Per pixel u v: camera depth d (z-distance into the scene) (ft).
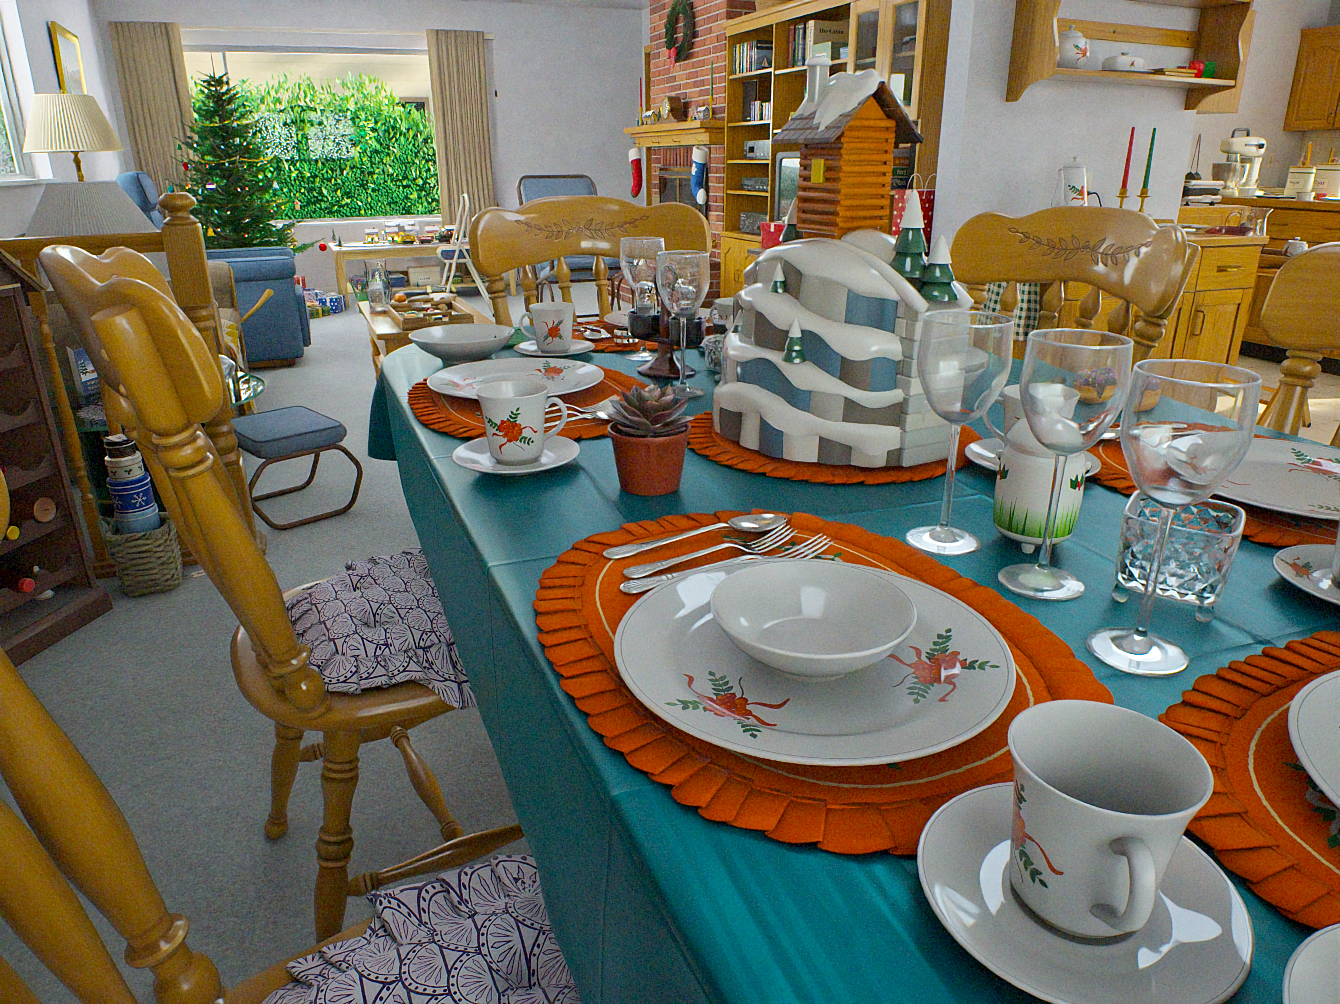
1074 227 5.529
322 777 3.847
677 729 1.819
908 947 1.322
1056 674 1.993
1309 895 1.374
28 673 6.643
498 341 5.107
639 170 23.953
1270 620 2.252
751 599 2.115
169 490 3.440
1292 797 1.596
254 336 16.070
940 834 1.483
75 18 19.169
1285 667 2.016
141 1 22.082
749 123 18.971
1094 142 11.121
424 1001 2.176
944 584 2.421
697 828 1.568
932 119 13.979
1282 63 23.480
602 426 3.891
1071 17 10.370
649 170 28.436
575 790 1.914
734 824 1.564
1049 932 1.311
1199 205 13.178
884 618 2.023
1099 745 1.396
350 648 3.875
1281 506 2.795
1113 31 10.604
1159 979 1.224
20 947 4.270
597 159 27.905
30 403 6.807
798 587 2.162
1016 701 1.900
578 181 20.301
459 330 5.516
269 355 16.278
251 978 2.420
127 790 5.391
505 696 2.608
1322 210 15.356
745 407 3.466
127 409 3.257
